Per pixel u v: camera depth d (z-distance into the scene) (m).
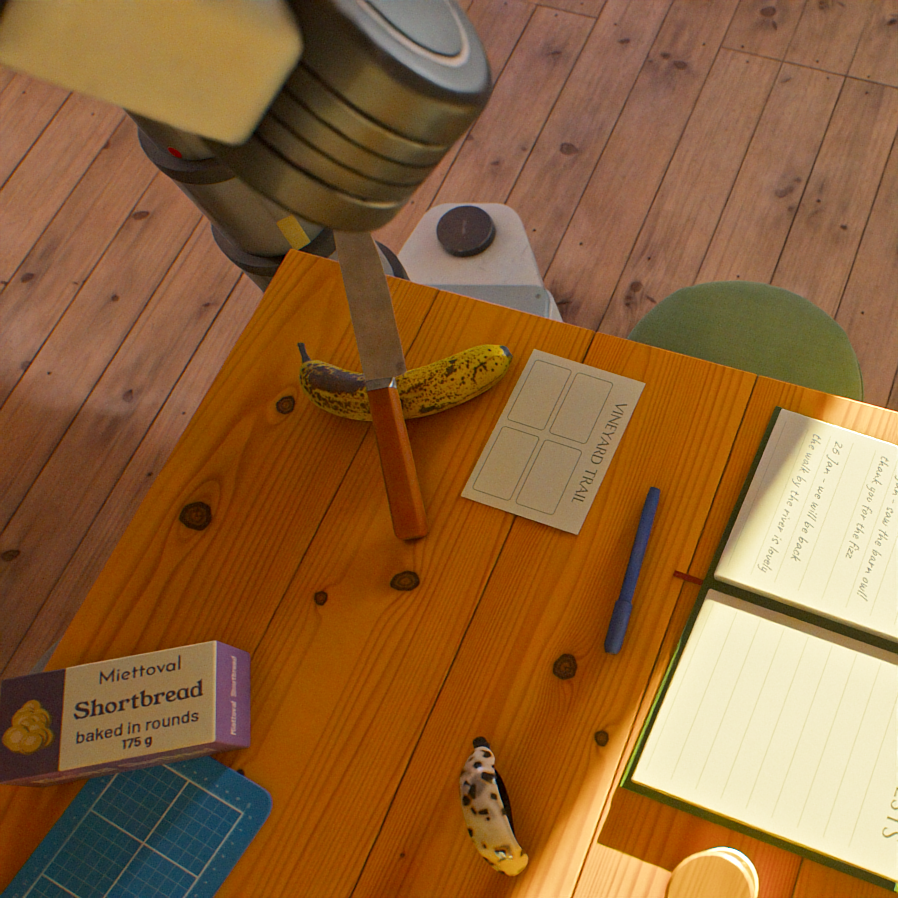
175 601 0.611
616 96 1.733
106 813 0.561
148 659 0.556
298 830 0.561
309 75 0.291
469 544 0.625
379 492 0.638
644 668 0.595
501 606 0.610
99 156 1.686
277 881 0.551
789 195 1.654
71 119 1.716
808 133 1.702
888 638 0.592
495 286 1.325
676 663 0.593
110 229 1.630
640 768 0.564
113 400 1.513
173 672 0.553
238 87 0.286
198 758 0.573
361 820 0.563
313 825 0.562
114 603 0.611
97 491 1.457
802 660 0.587
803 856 0.553
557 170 1.674
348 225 0.350
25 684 0.550
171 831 0.558
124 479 1.464
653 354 0.675
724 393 0.664
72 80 0.261
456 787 0.570
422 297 0.693
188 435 0.653
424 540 0.626
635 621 0.606
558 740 0.579
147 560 0.621
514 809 0.565
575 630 0.604
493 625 0.605
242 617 0.607
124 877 0.549
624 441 0.651
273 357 0.675
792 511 0.618
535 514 0.631
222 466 0.645
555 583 0.615
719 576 0.602
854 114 1.717
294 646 0.600
